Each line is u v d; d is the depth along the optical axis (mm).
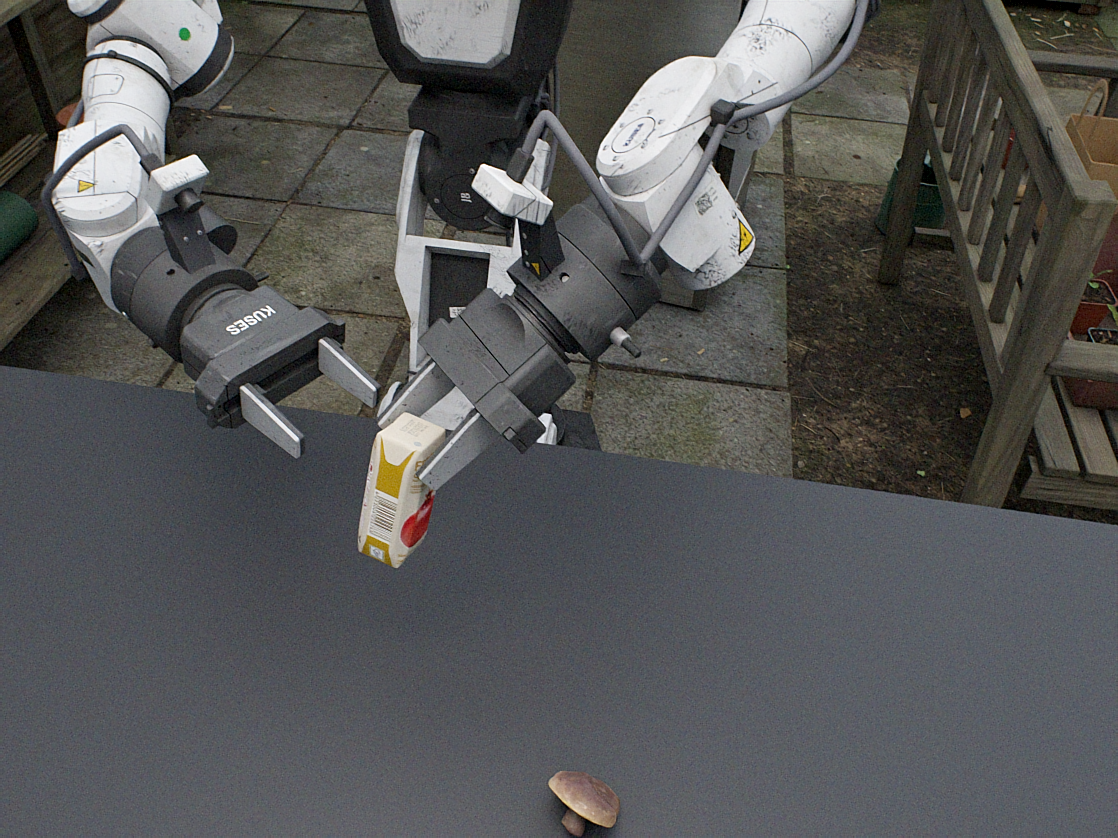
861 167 3064
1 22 1757
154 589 810
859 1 680
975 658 791
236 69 3416
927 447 2135
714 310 2471
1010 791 708
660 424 2149
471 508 890
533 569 841
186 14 865
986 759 726
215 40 892
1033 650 799
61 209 700
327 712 733
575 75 2135
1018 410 1408
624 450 2084
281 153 2983
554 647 783
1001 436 1447
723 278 662
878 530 889
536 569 841
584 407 2187
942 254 2715
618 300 617
